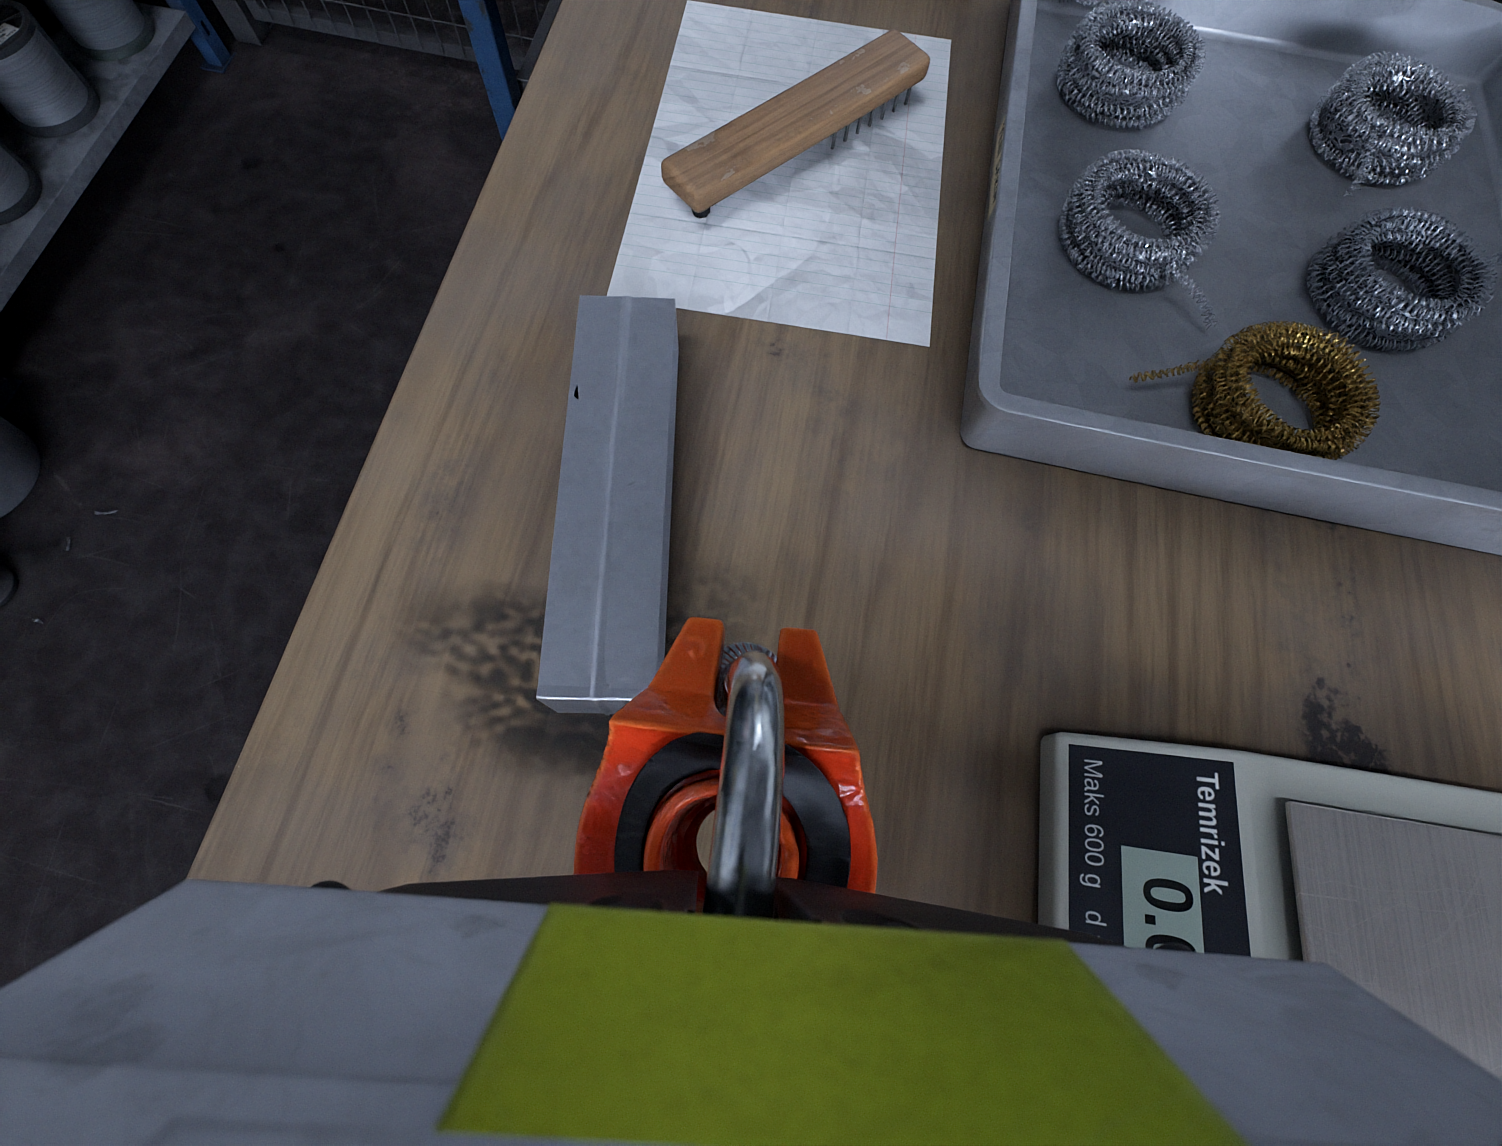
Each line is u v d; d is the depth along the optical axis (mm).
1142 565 314
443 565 299
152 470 1251
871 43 377
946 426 333
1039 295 359
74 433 1268
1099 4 430
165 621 1161
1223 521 323
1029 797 277
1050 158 392
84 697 1115
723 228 368
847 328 349
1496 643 309
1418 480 283
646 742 137
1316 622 308
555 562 261
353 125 1550
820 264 362
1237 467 298
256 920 51
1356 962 218
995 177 366
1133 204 374
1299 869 226
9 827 1048
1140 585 310
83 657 1136
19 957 993
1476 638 309
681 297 351
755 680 112
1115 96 384
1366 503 304
